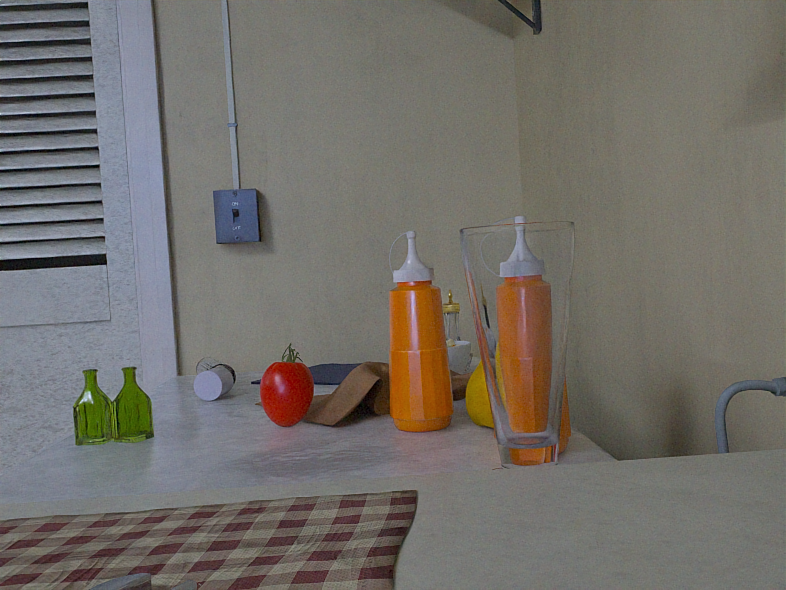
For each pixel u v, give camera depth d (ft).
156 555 1.100
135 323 4.845
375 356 4.860
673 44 2.459
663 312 2.677
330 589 0.945
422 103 4.823
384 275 4.846
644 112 2.738
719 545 1.020
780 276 1.914
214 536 1.165
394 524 1.168
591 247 3.466
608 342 3.306
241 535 1.159
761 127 1.960
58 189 4.869
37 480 2.295
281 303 4.826
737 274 2.132
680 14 2.394
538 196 4.420
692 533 1.069
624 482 1.327
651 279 2.770
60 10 4.834
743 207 2.076
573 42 3.548
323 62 4.790
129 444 2.731
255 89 4.779
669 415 2.680
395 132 4.821
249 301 4.817
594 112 3.304
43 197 4.821
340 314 4.843
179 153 4.772
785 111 1.847
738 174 2.092
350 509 1.255
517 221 2.237
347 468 2.217
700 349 2.399
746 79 2.019
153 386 4.767
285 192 4.805
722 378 2.261
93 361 4.871
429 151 4.834
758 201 1.997
